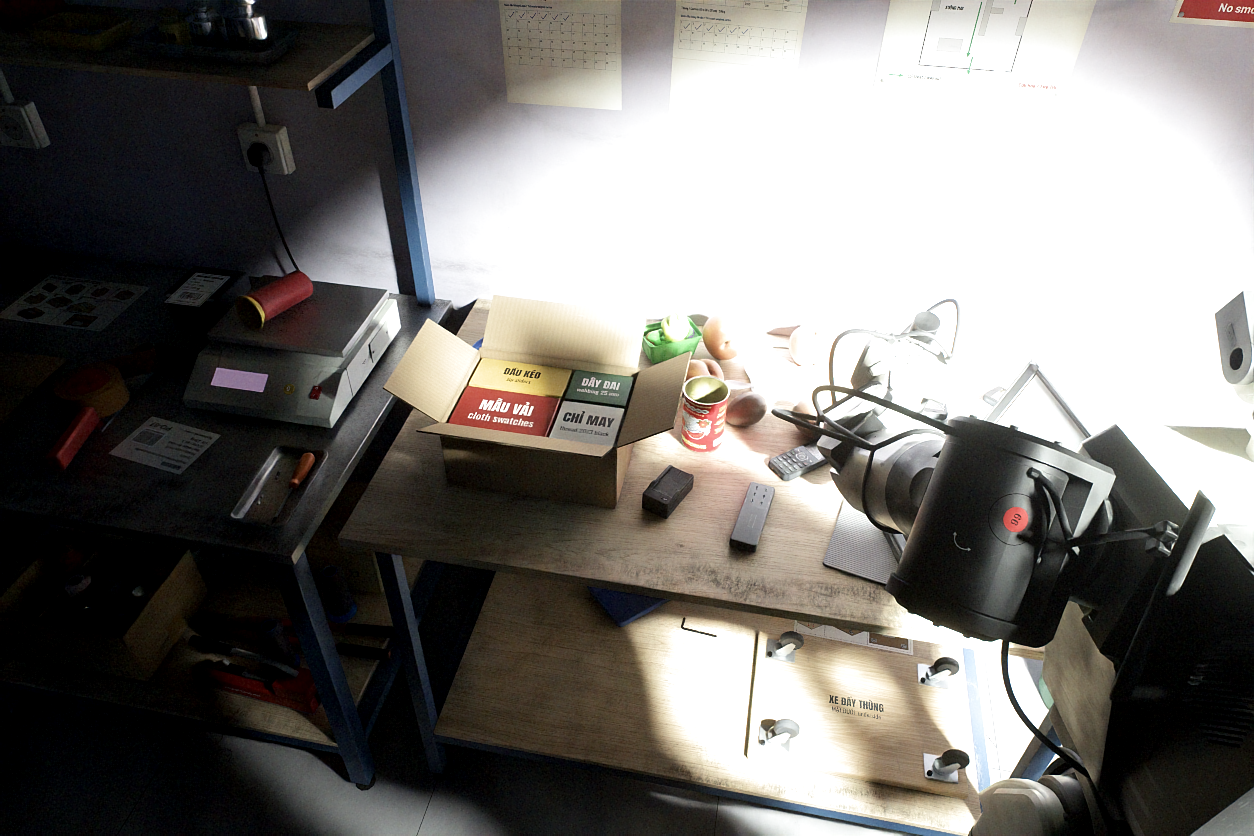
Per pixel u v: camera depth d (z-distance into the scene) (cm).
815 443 154.3
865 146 153.6
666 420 132.8
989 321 170.4
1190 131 142.1
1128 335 166.8
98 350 173.9
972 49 140.4
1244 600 56.2
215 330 161.6
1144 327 165.1
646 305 183.1
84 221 197.4
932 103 146.9
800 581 132.6
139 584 194.1
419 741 198.4
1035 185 152.2
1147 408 176.0
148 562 201.9
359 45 147.7
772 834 183.8
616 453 135.5
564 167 166.9
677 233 171.2
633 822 185.3
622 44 150.4
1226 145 142.4
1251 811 57.4
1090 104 142.4
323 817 185.1
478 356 153.7
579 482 140.7
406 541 137.4
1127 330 166.2
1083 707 73.3
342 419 159.2
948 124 148.5
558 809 187.1
